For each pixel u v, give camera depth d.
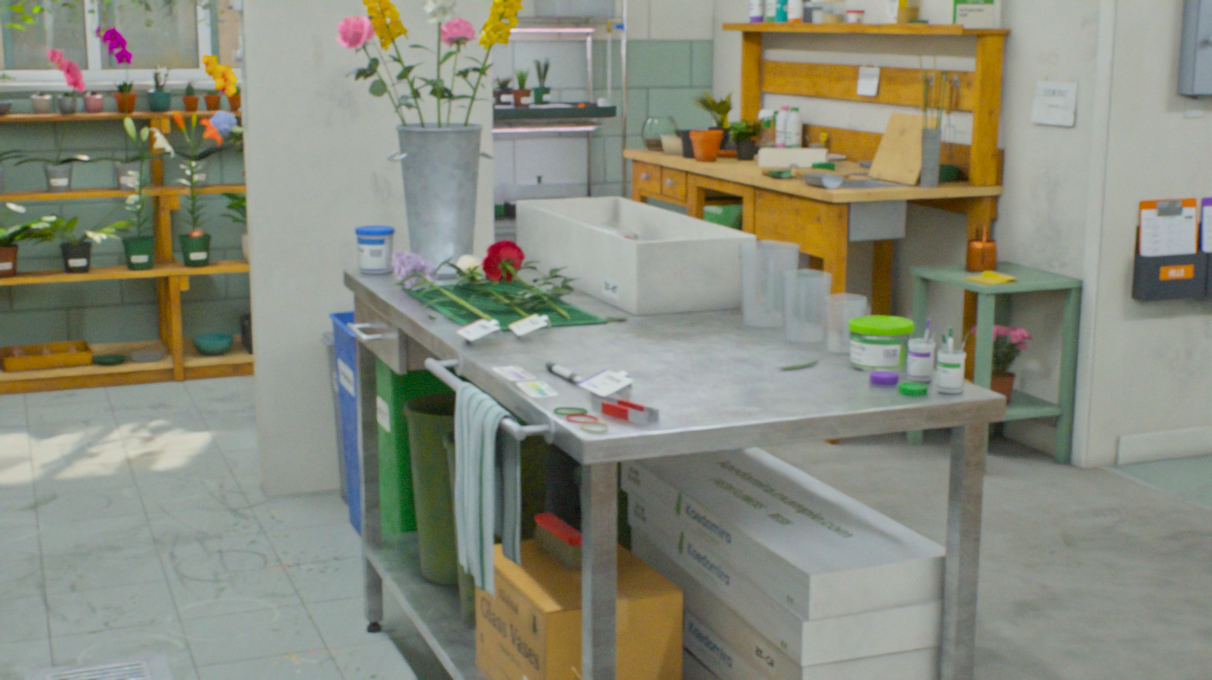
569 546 2.840
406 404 3.444
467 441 2.491
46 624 3.826
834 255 5.332
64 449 5.377
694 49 7.570
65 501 4.799
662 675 2.765
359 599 3.995
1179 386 5.252
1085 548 4.390
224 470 5.131
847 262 6.541
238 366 6.462
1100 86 4.947
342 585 4.093
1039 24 5.237
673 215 3.503
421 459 3.399
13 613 3.897
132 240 6.226
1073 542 4.440
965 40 5.639
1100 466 5.191
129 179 6.388
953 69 5.723
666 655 2.760
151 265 6.299
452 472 3.156
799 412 2.320
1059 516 4.673
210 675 3.532
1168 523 4.610
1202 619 3.872
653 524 3.024
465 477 2.536
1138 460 5.232
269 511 4.706
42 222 6.103
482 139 4.890
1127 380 5.167
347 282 3.596
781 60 6.959
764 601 2.572
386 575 3.523
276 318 4.761
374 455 3.687
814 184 5.425
